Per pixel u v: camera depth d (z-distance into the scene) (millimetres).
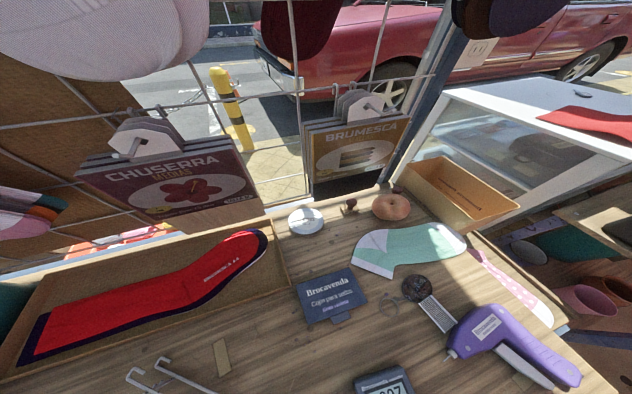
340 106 244
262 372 274
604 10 1834
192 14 116
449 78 1918
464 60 351
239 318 321
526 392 257
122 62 119
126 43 113
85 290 354
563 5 174
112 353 291
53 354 277
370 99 216
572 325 499
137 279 367
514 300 336
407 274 370
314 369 276
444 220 450
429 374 271
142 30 111
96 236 355
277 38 229
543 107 461
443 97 559
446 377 268
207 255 371
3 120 180
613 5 1839
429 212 487
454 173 521
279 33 226
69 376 273
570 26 1840
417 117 367
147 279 344
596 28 1967
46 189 239
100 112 195
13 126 179
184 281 336
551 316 398
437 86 318
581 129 378
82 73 118
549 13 178
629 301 501
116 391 262
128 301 315
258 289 351
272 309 330
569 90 544
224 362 282
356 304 323
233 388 263
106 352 292
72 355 288
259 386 264
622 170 495
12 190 201
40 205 226
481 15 174
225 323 317
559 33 1864
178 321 299
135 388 264
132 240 711
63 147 215
